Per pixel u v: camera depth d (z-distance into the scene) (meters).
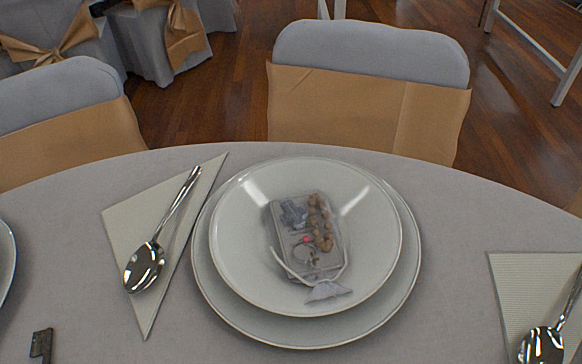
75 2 1.290
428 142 0.733
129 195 0.449
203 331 0.326
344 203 0.405
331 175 0.418
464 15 2.766
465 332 0.312
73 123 0.662
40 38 1.363
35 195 0.455
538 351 0.287
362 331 0.304
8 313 0.331
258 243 0.381
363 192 0.398
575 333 0.295
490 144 1.591
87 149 0.706
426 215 0.412
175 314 0.338
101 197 0.448
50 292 0.351
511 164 1.495
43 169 0.689
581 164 1.483
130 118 0.715
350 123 0.752
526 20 2.774
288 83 0.727
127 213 0.425
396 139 0.748
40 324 0.324
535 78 2.039
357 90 0.700
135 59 1.994
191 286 0.360
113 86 0.667
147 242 0.379
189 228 0.407
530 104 1.829
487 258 0.366
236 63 2.168
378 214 0.377
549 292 0.328
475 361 0.291
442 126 0.701
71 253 0.387
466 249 0.377
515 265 0.355
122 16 1.748
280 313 0.297
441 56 0.622
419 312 0.331
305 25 0.669
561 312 0.312
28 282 0.359
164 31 1.846
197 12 1.971
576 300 0.309
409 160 0.477
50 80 0.605
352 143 0.779
